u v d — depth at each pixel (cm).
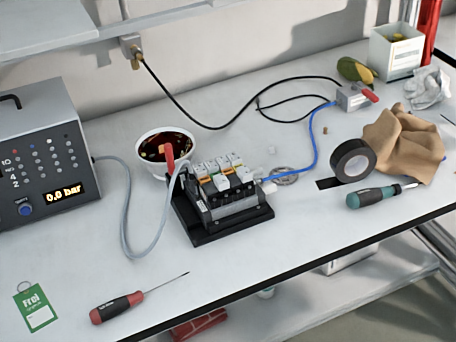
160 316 103.6
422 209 120.1
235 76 169.6
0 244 121.2
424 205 121.0
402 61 156.6
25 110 117.8
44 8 113.7
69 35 102.9
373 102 142.0
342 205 122.8
